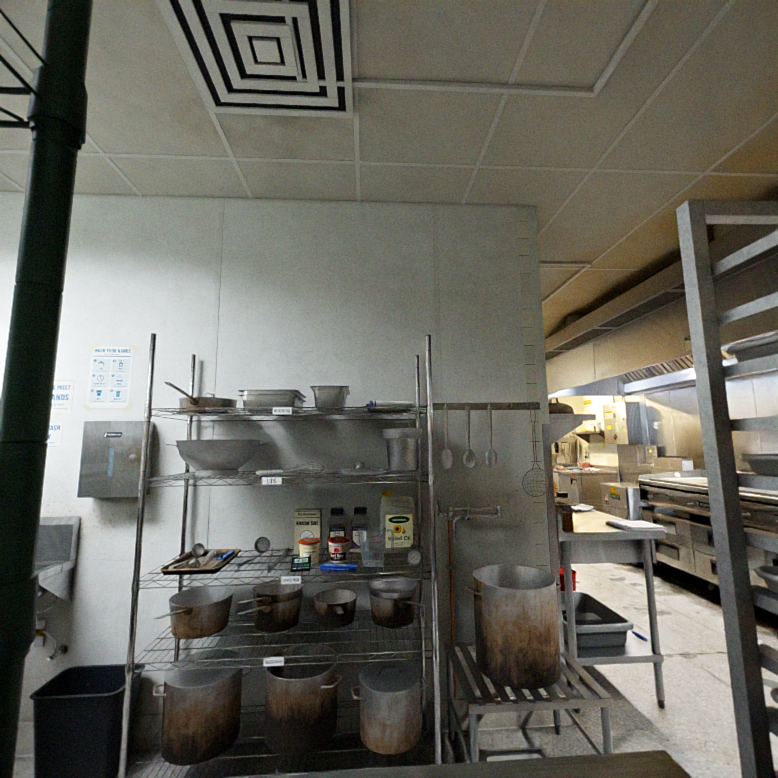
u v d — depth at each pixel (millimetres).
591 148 2023
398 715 1699
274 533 2151
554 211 2569
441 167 2148
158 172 2162
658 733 2030
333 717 1792
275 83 1609
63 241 286
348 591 2068
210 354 2259
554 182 2283
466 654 1963
